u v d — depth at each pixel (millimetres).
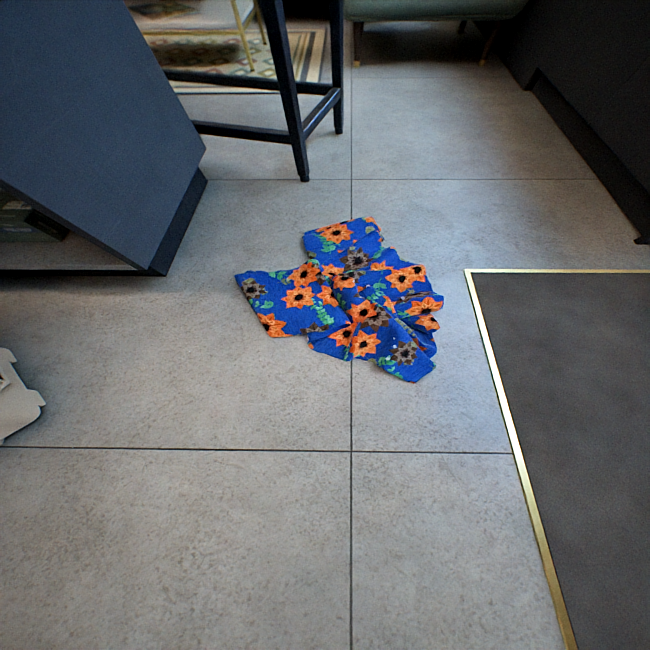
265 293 492
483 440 380
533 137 784
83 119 335
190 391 419
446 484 354
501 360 436
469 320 478
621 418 390
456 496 347
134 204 417
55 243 453
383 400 410
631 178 602
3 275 537
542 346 448
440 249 565
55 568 316
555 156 734
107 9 367
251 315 488
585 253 556
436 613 294
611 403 400
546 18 831
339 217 618
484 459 368
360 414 400
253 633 288
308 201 648
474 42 1185
